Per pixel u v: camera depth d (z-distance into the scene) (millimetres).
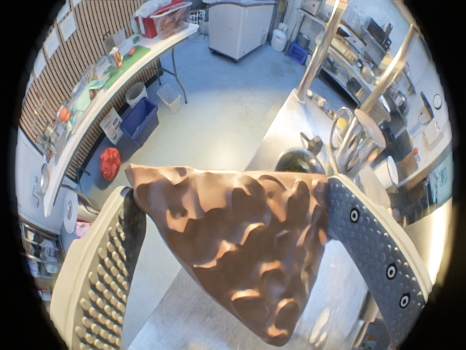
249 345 171
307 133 343
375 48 1032
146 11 538
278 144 318
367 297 195
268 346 170
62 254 583
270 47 2186
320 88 1938
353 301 198
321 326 182
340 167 290
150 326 159
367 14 701
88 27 331
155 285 862
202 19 1843
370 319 130
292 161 280
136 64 634
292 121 349
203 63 1770
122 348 472
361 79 657
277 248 51
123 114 1363
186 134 1340
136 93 1322
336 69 1919
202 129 1376
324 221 59
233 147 1343
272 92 1683
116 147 1210
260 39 1857
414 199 772
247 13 1197
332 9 1197
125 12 605
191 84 1590
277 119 344
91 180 1038
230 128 1413
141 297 794
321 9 1351
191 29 825
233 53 1666
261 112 1534
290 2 1621
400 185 980
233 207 50
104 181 1068
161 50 739
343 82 1774
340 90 2099
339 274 227
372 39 928
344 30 571
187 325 176
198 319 184
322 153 328
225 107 1501
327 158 326
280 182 59
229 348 166
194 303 195
